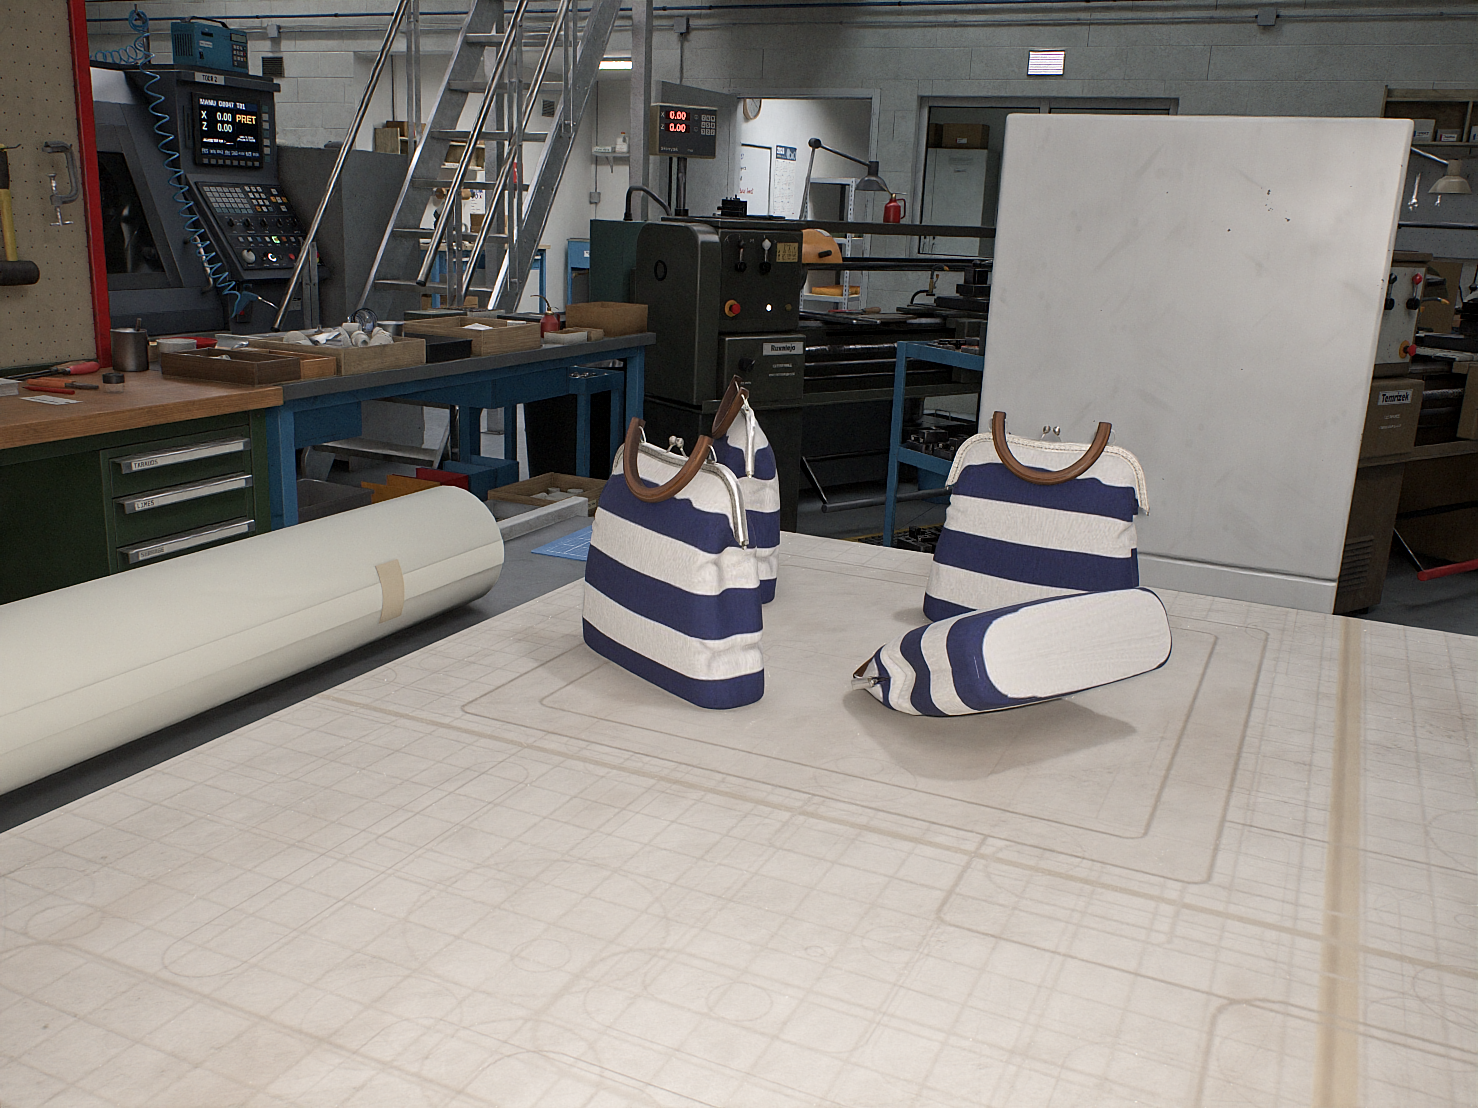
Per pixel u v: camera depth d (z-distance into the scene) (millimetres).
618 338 4608
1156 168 2107
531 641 1609
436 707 1389
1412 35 7526
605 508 1522
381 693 1421
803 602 1819
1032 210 2202
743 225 4870
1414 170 7640
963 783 1262
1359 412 2060
